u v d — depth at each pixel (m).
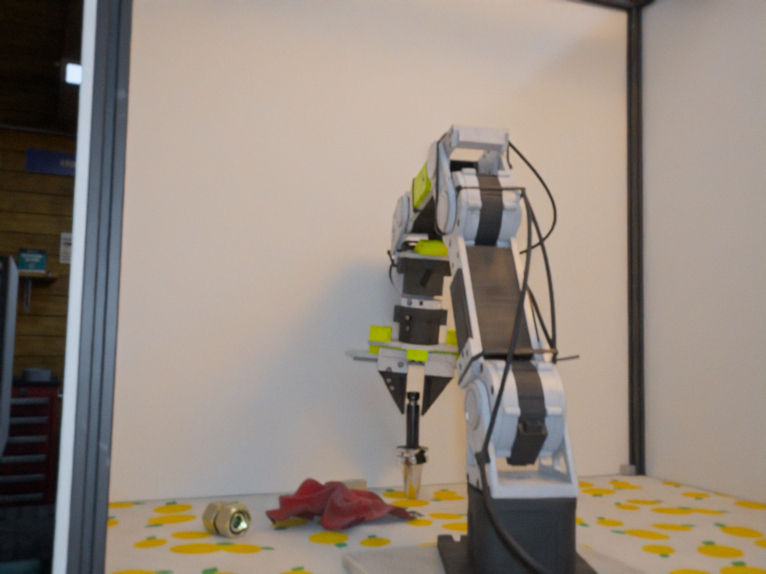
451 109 1.220
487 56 1.252
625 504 1.045
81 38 2.572
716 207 1.176
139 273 1.021
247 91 1.095
